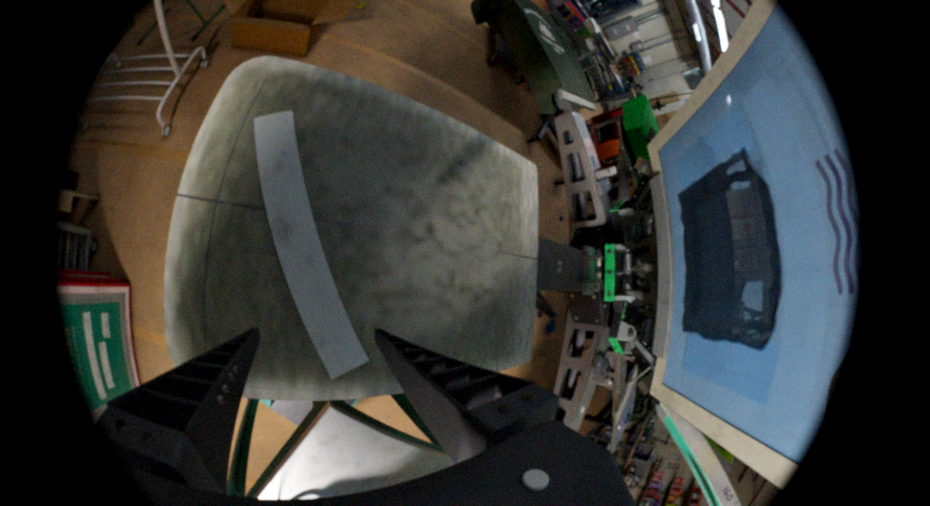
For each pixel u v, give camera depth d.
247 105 0.166
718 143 0.196
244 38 0.579
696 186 0.272
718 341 0.195
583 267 0.654
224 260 0.158
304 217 0.212
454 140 0.340
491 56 1.870
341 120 0.238
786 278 0.082
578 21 1.178
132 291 0.332
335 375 0.205
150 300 0.410
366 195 0.255
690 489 0.851
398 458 0.265
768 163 0.102
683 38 2.154
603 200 0.837
